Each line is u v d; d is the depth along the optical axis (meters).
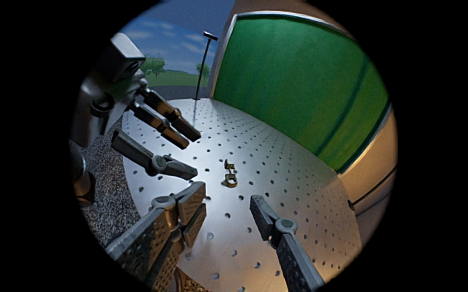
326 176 0.360
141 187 0.121
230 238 0.110
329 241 0.092
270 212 0.053
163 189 0.139
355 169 0.426
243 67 0.585
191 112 0.457
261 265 0.074
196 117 0.421
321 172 0.375
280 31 0.282
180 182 0.165
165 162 0.066
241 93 0.713
